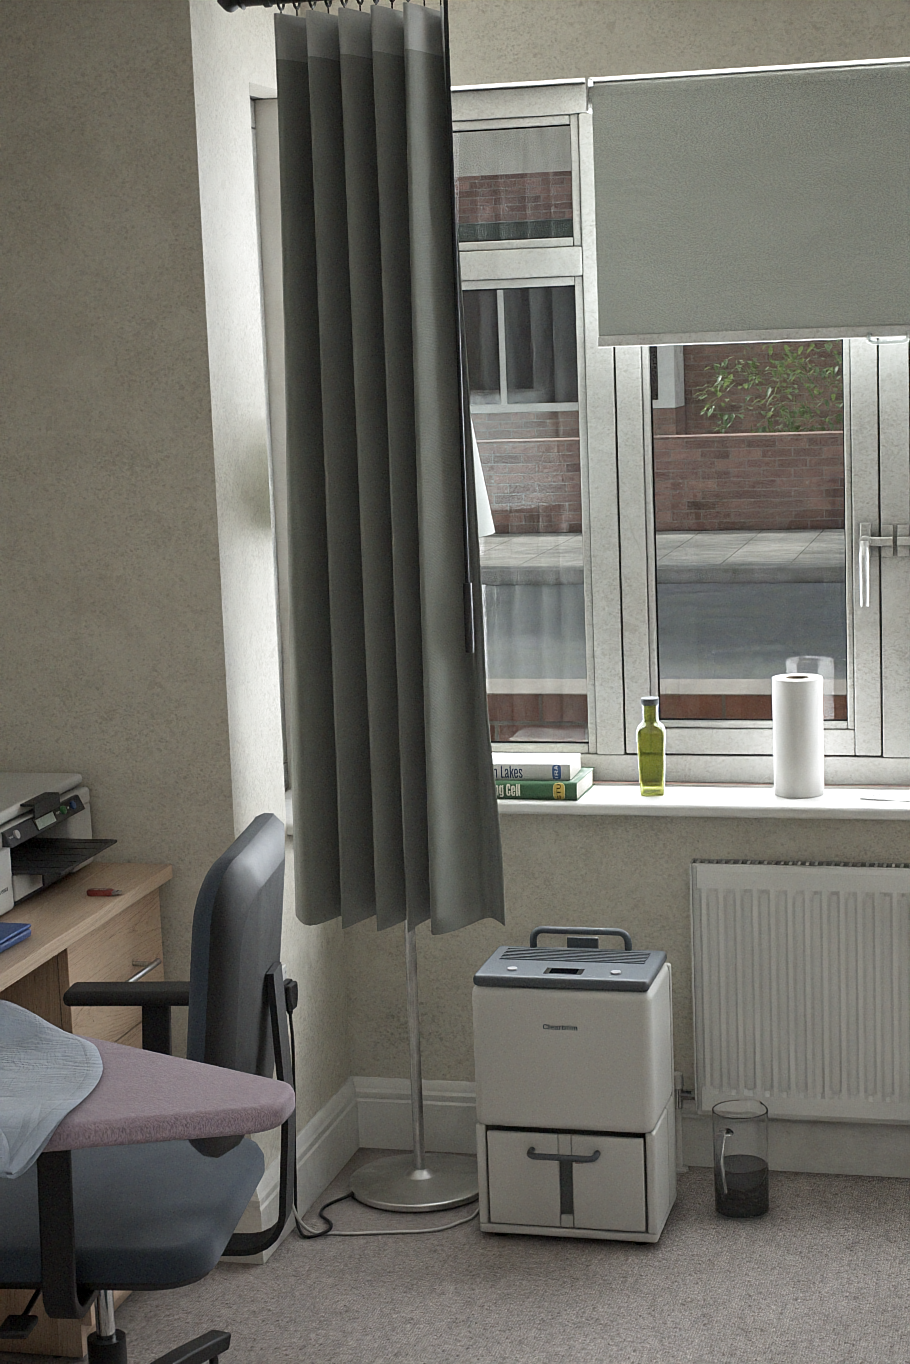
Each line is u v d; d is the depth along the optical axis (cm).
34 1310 385.1
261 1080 249.2
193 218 394.9
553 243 451.1
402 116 396.8
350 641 410.6
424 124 390.9
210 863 412.9
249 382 418.0
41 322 404.8
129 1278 311.0
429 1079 473.6
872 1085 444.5
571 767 451.0
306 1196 444.4
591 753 465.5
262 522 424.9
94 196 398.8
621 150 433.6
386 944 471.3
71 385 405.3
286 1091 245.8
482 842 415.5
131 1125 238.8
